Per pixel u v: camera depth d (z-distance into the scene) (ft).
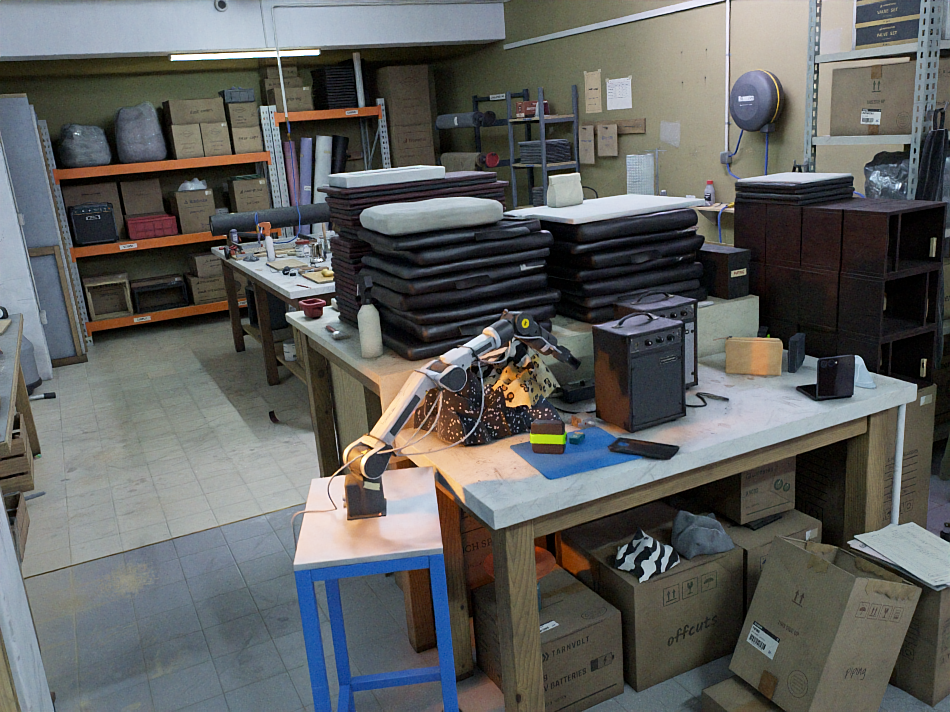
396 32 22.912
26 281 20.204
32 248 21.228
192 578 10.894
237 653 9.241
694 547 8.172
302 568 5.722
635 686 8.123
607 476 6.683
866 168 12.278
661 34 18.445
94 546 11.990
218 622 9.859
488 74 25.658
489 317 8.549
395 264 8.379
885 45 11.351
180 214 24.619
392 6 22.716
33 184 21.024
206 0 20.661
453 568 8.148
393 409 6.394
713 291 9.952
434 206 8.343
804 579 7.324
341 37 22.287
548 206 9.967
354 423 10.486
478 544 9.387
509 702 7.127
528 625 6.850
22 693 6.010
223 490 13.523
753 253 9.934
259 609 10.057
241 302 25.772
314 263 17.160
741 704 7.428
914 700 7.747
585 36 20.920
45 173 21.145
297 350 18.044
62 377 21.023
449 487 6.978
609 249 9.190
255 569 10.987
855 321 8.821
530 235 8.566
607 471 6.770
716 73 17.199
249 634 9.572
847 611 6.952
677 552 8.345
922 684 7.684
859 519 8.580
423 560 5.798
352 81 26.048
